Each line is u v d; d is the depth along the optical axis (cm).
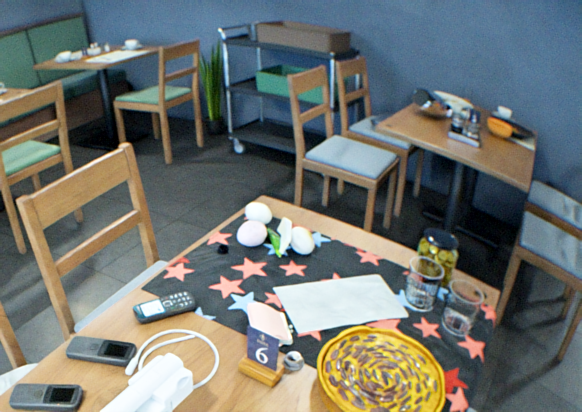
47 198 128.4
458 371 84.8
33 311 232.8
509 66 181.2
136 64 380.4
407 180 292.6
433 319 95.1
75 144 374.3
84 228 277.6
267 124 331.1
